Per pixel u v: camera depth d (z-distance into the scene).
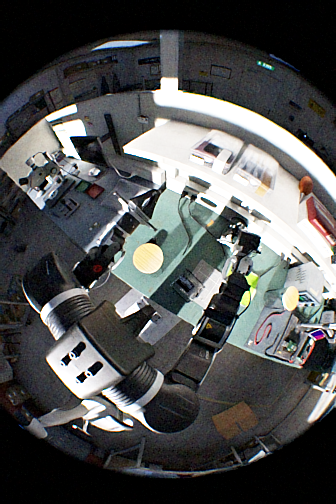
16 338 1.035
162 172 0.690
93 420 0.447
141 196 0.363
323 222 0.178
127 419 0.507
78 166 0.871
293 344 0.460
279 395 0.807
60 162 0.926
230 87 1.204
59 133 0.679
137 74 1.405
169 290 0.605
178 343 1.187
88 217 0.715
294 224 0.245
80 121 0.521
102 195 0.759
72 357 0.111
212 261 0.641
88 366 0.113
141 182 0.781
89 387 0.103
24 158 0.592
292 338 0.486
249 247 0.375
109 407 0.532
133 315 0.410
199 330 0.301
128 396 0.118
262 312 0.562
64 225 0.705
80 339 0.124
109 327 0.183
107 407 0.525
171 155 0.297
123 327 0.224
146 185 0.773
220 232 0.684
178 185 0.690
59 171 0.674
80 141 0.461
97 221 0.706
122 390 0.121
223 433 0.505
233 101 1.538
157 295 0.599
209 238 0.674
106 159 0.545
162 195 0.749
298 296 0.459
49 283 0.166
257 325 0.544
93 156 0.549
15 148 0.424
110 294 1.324
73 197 0.767
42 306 0.168
